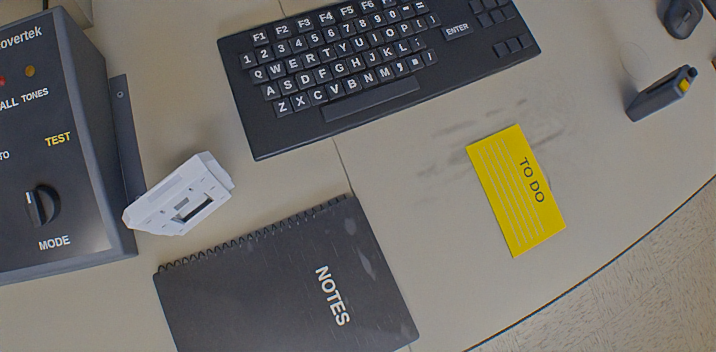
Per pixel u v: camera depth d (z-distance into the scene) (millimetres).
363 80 411
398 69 415
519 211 360
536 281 329
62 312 328
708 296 853
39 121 328
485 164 384
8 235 311
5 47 334
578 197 363
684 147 377
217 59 447
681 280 893
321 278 334
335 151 398
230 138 407
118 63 448
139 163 394
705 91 409
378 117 401
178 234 348
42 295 334
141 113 420
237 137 407
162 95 429
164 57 450
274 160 396
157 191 258
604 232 344
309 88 411
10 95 329
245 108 403
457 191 375
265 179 387
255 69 416
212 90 430
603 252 334
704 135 381
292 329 314
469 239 353
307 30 435
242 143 404
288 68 416
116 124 413
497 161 385
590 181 370
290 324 317
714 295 851
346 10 443
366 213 370
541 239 346
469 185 377
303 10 473
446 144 397
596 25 459
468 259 345
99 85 399
